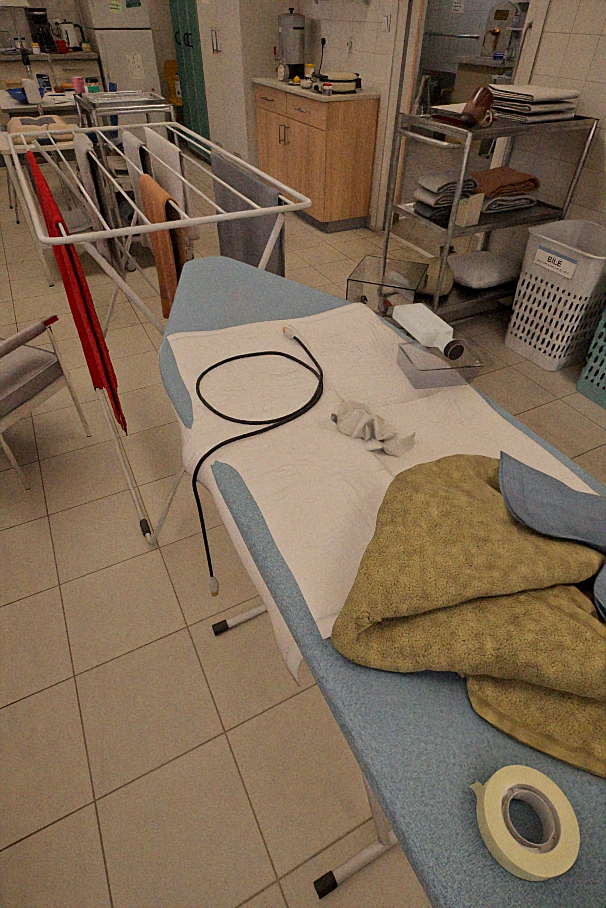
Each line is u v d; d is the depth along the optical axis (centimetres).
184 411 61.5
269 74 391.7
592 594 40.8
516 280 261.3
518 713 35.0
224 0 373.4
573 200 229.9
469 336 256.4
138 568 149.1
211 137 484.1
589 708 35.1
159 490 173.0
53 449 188.1
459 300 242.7
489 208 230.8
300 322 78.4
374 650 37.2
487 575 37.7
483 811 29.8
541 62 223.7
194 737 115.0
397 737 34.2
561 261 204.6
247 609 139.4
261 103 386.6
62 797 106.0
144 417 203.3
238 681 124.6
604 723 34.4
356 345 73.0
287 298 85.1
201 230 371.0
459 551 39.6
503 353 244.2
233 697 121.7
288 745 113.9
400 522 41.0
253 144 418.0
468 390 64.5
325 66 367.0
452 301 241.8
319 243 353.7
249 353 70.3
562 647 34.6
